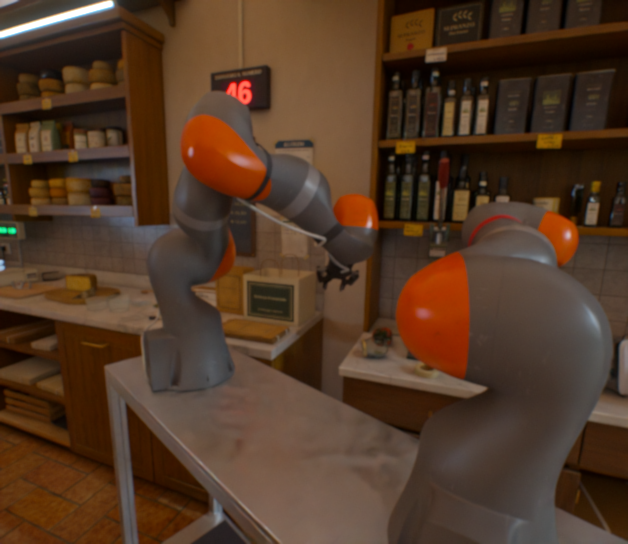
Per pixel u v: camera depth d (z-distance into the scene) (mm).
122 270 2333
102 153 1911
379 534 542
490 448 410
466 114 1292
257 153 669
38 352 1898
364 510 585
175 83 1959
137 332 1547
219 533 1264
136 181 1868
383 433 793
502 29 1215
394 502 603
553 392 368
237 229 1942
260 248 1926
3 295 1991
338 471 674
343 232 815
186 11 1862
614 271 1367
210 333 1000
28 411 2144
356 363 1209
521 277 386
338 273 1030
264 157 681
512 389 392
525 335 365
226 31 1799
